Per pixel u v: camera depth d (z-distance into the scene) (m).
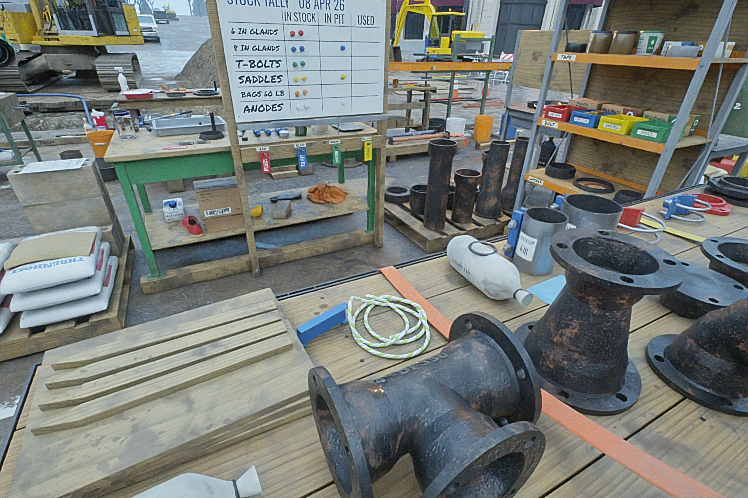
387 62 2.224
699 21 2.035
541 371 0.825
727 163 4.414
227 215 2.604
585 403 0.764
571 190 2.454
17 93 9.473
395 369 0.853
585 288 0.717
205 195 2.474
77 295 1.821
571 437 0.716
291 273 2.517
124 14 11.063
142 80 12.730
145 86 11.295
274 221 2.537
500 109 8.875
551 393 0.784
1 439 1.452
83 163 2.260
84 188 2.259
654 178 1.996
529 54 3.216
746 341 0.719
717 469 0.667
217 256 2.690
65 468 0.591
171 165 2.046
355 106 2.243
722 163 4.444
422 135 5.359
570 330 0.767
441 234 3.072
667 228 1.528
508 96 3.506
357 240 2.840
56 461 0.601
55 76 12.509
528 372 0.601
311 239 2.948
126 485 0.619
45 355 0.797
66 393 0.692
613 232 0.810
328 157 2.453
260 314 0.912
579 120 2.314
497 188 3.001
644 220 1.599
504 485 0.570
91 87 10.819
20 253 1.832
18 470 0.587
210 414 0.681
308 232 3.053
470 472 0.458
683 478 0.520
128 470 0.599
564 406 0.688
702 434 0.727
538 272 1.202
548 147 3.695
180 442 0.633
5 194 3.623
